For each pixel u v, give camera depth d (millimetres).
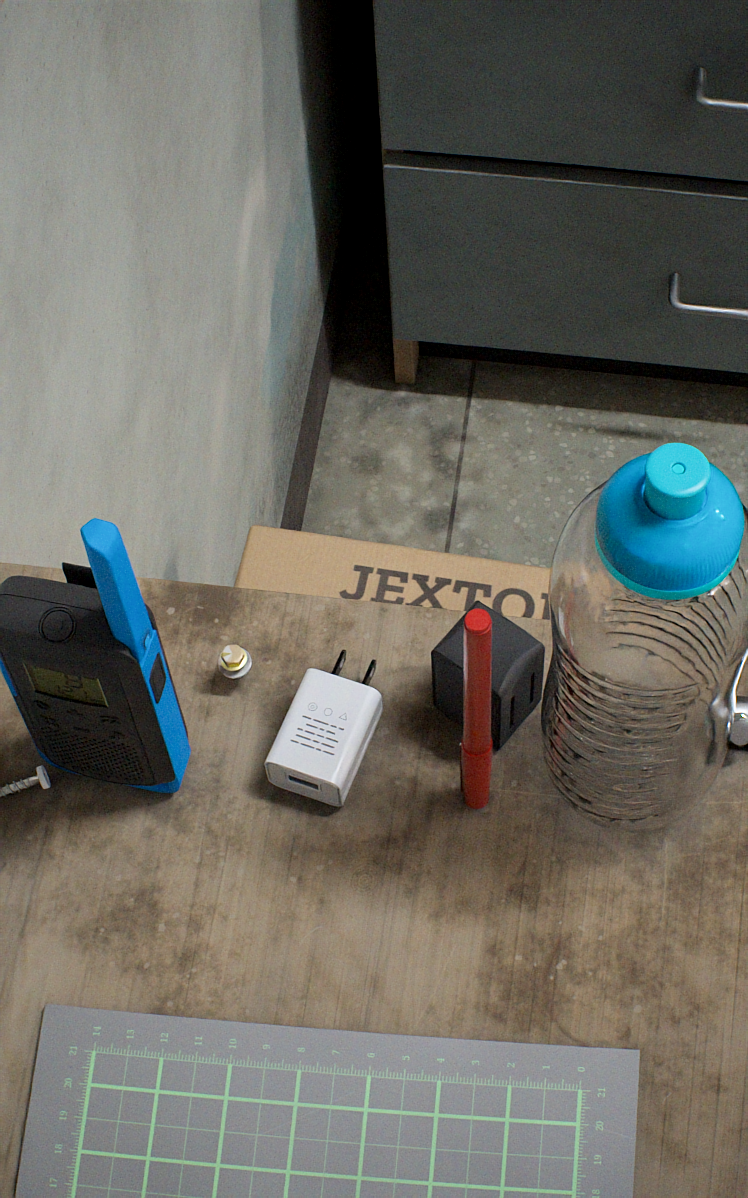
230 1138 669
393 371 1776
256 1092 678
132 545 1074
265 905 718
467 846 727
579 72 1369
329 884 722
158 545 1139
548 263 1562
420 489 1709
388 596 1124
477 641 619
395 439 1738
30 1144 670
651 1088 676
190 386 1180
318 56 1513
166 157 1050
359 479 1717
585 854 723
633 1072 676
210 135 1155
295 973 704
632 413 1742
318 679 740
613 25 1323
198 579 1267
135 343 1030
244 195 1281
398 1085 677
